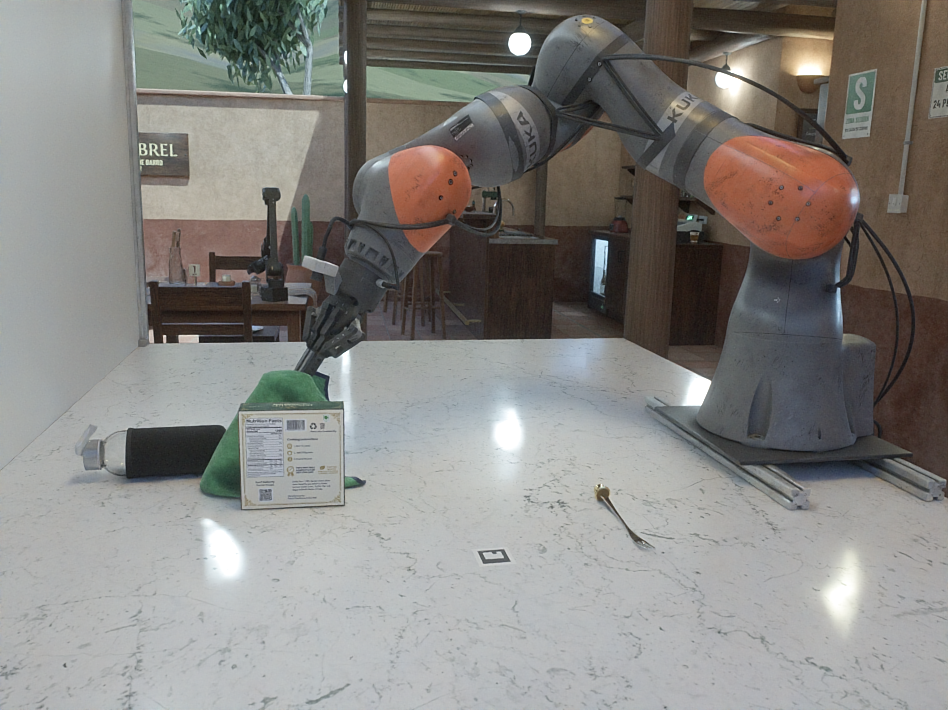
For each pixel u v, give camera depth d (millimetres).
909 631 724
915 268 3227
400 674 643
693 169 1164
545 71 1250
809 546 900
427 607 748
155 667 642
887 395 3400
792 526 954
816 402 1130
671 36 2190
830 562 861
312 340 1076
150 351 1856
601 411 1442
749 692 630
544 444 1245
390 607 747
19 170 1150
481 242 6580
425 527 927
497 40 6975
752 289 1202
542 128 1178
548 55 1234
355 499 1005
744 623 733
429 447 1216
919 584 814
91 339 1512
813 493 1063
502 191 9000
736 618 741
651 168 1233
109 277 1649
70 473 1066
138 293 1897
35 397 1206
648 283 2325
